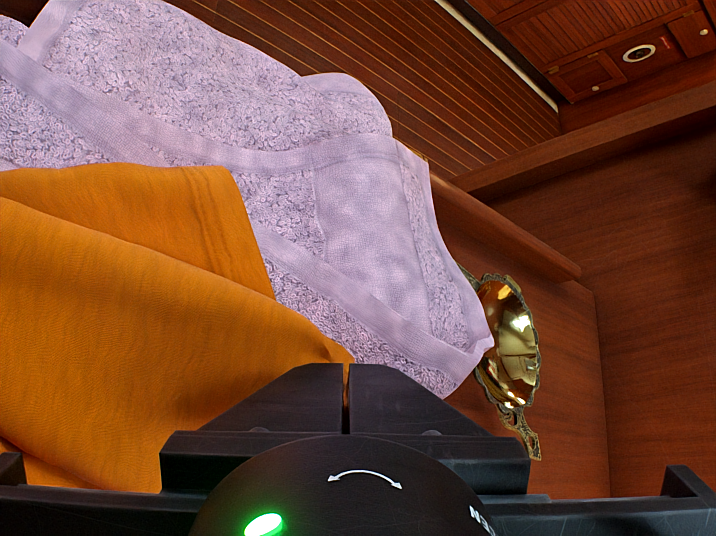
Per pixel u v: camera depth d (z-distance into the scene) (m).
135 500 0.110
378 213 0.257
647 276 0.601
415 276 0.257
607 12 2.226
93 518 0.108
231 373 0.203
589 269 0.647
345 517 0.078
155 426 0.210
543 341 0.528
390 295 0.248
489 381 0.356
